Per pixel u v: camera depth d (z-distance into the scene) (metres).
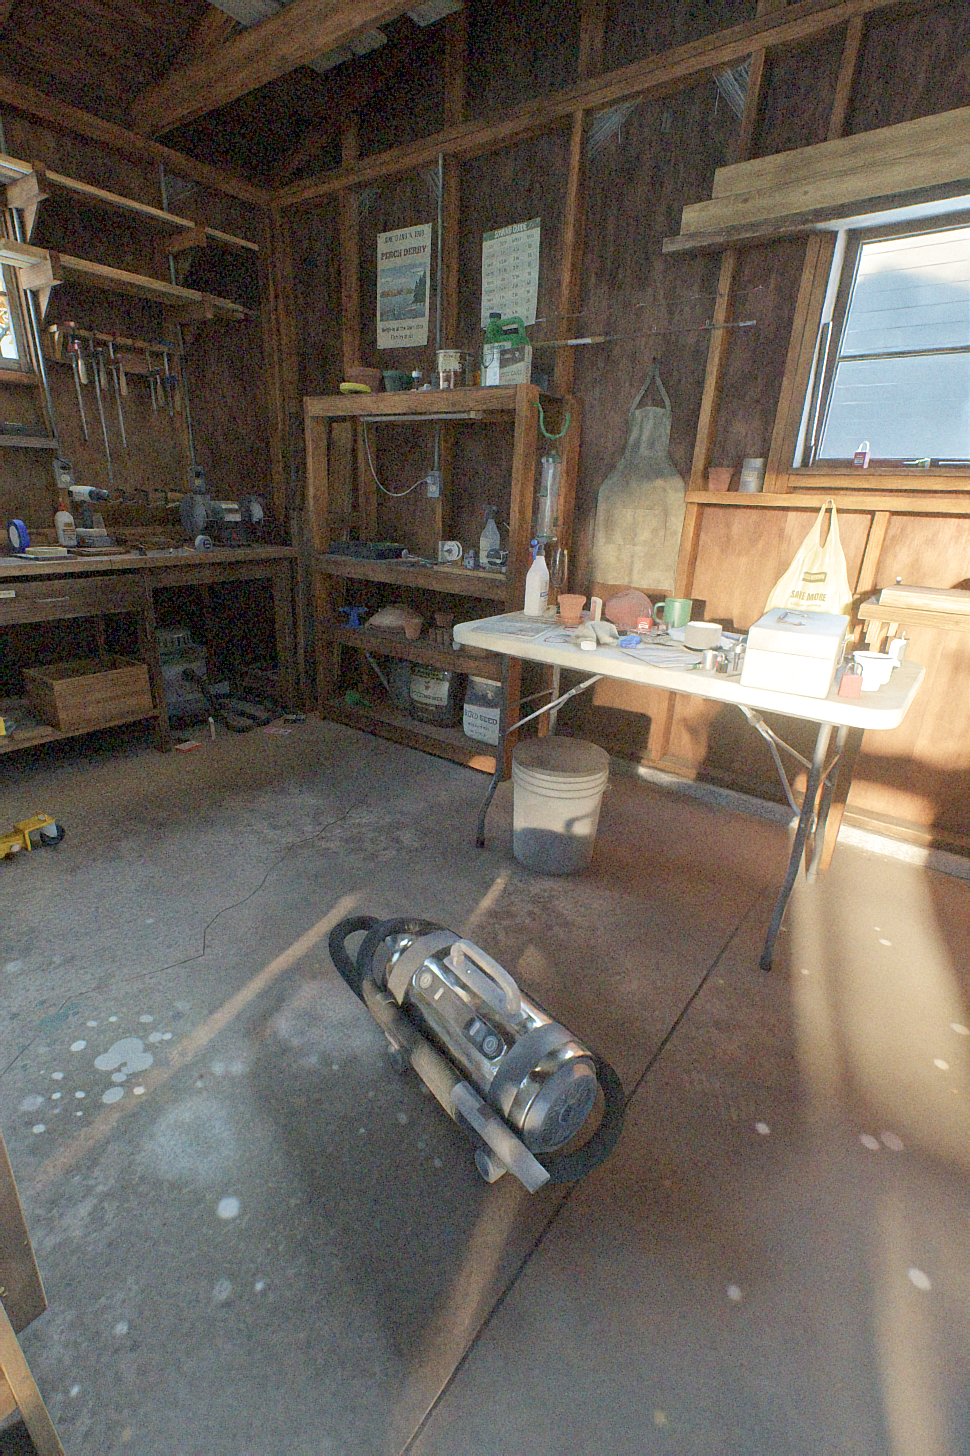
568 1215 1.125
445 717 3.018
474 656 2.688
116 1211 1.108
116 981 1.599
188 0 2.445
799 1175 1.207
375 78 2.843
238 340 3.428
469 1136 1.128
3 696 2.966
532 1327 0.976
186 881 1.998
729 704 2.622
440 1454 0.849
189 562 2.743
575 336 2.620
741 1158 1.233
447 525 3.196
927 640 2.175
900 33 1.873
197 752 2.923
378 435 3.372
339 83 2.920
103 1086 1.328
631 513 2.626
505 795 2.628
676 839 2.345
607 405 2.621
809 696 1.464
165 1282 1.015
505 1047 1.141
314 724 3.309
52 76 2.614
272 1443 0.854
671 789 2.728
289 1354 0.938
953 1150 1.267
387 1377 0.918
